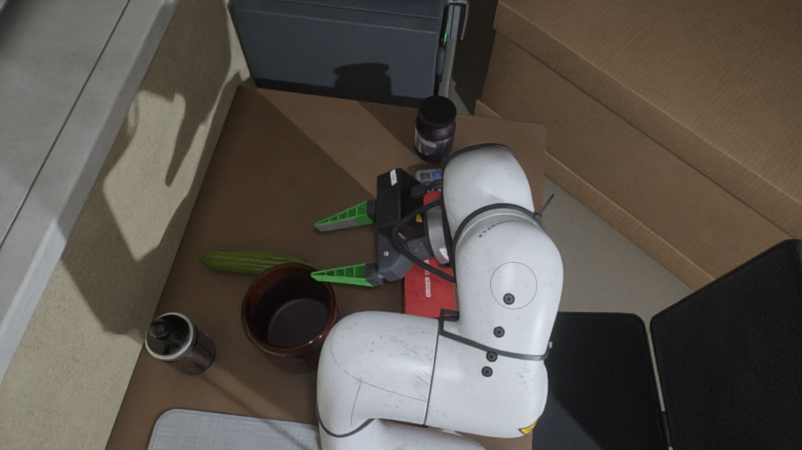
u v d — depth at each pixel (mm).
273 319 888
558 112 1656
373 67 1082
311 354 772
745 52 1456
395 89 1129
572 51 1444
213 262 910
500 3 1523
